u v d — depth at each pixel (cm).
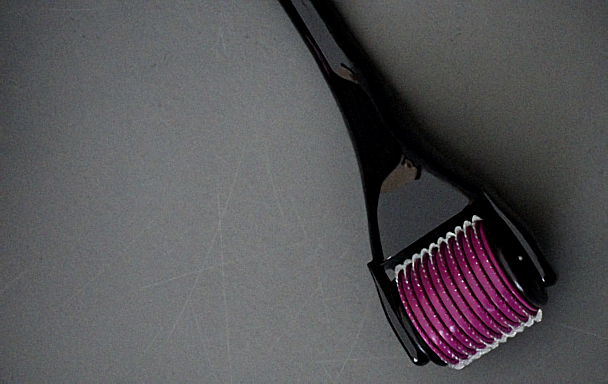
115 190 32.9
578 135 29.4
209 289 32.2
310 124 31.3
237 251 31.9
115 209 32.9
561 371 29.7
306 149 31.3
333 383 31.4
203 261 32.2
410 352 29.1
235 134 31.8
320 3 30.5
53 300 33.5
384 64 30.7
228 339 32.1
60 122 33.2
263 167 31.7
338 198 31.1
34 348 33.7
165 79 32.3
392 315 29.2
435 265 28.4
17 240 33.8
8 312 33.9
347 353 31.2
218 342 32.2
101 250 33.0
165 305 32.6
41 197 33.5
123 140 32.7
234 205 31.9
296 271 31.5
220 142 32.0
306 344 31.5
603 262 29.3
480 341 28.6
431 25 30.3
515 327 28.5
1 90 33.7
